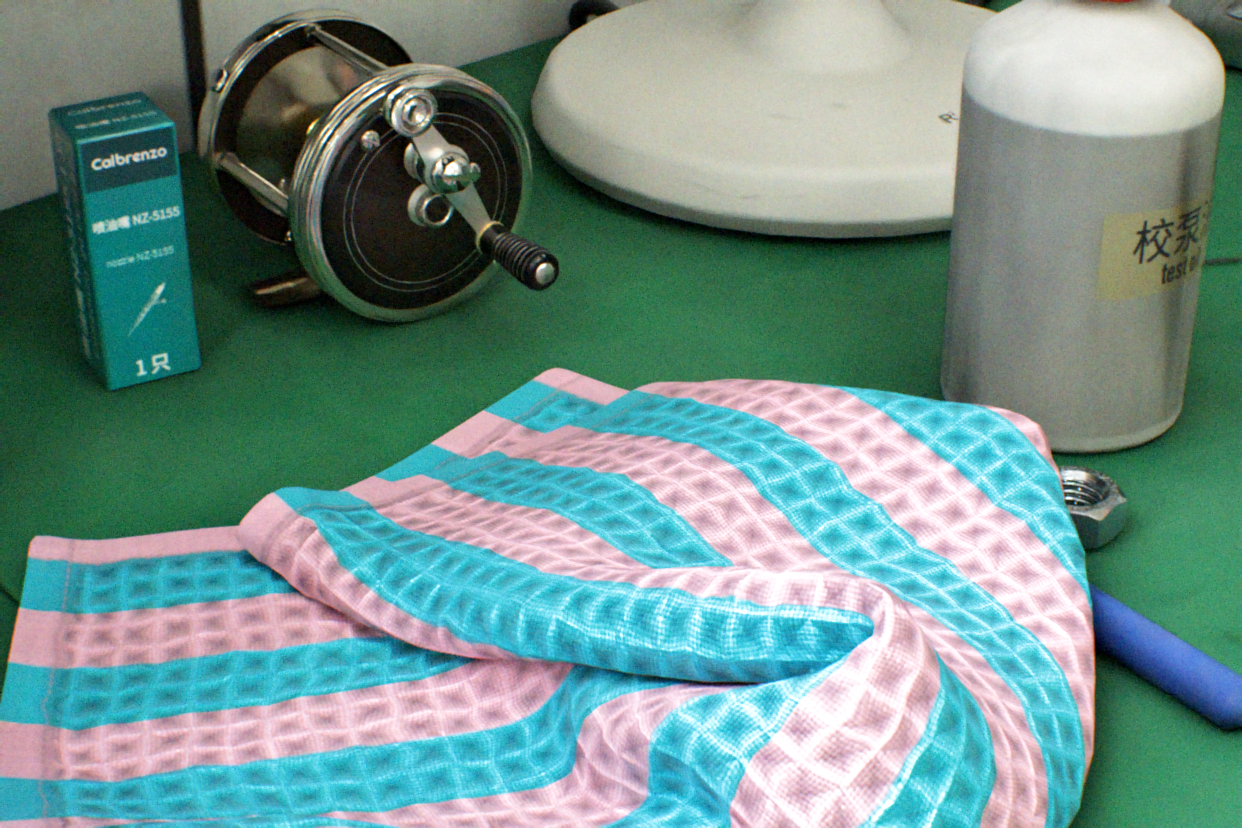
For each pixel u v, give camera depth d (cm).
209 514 48.3
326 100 58.9
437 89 54.3
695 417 48.4
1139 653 42.3
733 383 49.9
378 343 55.9
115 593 44.9
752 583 36.3
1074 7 47.3
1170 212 47.8
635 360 55.0
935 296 58.5
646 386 51.7
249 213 59.6
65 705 41.3
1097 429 50.2
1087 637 41.3
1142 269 48.3
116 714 41.1
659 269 60.0
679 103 64.0
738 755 34.5
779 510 44.2
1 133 63.4
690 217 61.8
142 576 45.5
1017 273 48.9
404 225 55.2
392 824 37.6
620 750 36.7
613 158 62.7
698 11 71.6
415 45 73.8
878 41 65.8
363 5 71.5
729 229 62.4
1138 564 46.5
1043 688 39.1
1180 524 47.9
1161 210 47.7
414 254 55.7
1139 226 47.7
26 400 53.1
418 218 55.0
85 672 42.3
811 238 61.9
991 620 40.9
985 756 35.0
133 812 37.7
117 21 64.9
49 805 37.6
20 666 42.0
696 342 56.0
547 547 42.0
